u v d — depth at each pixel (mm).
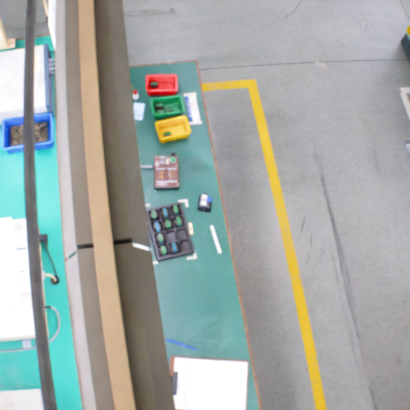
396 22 3783
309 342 2836
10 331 1521
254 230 3038
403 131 3412
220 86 3364
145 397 962
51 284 1720
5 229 1613
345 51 3600
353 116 3403
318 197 3160
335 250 3050
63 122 1215
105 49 1234
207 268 2162
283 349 2808
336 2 3773
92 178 1088
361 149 3318
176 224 2189
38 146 1860
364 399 2746
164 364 1069
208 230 2221
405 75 3594
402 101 3503
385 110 3455
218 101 3321
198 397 1964
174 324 2063
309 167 3226
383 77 3559
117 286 1014
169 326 2058
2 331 1518
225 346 2054
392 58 3637
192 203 2256
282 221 3077
